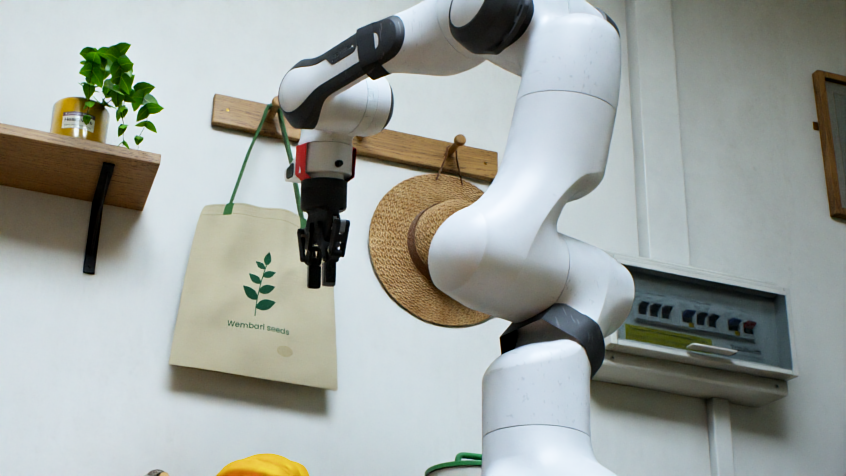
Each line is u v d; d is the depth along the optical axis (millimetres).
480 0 1224
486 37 1232
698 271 2219
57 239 2056
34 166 1982
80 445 1942
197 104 2221
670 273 2194
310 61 1566
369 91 1601
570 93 1154
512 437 1087
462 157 2311
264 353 2021
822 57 2681
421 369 2150
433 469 1884
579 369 1110
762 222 2471
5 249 2025
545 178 1142
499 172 1190
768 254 2446
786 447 2294
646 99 2452
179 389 2018
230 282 2050
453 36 1278
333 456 2048
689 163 2476
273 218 2112
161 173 2151
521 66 1231
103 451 1948
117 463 1947
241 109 2220
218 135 2209
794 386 2348
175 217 2128
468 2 1235
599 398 2224
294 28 2337
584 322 1135
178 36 2261
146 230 2105
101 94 2176
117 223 2095
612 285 1171
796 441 2305
